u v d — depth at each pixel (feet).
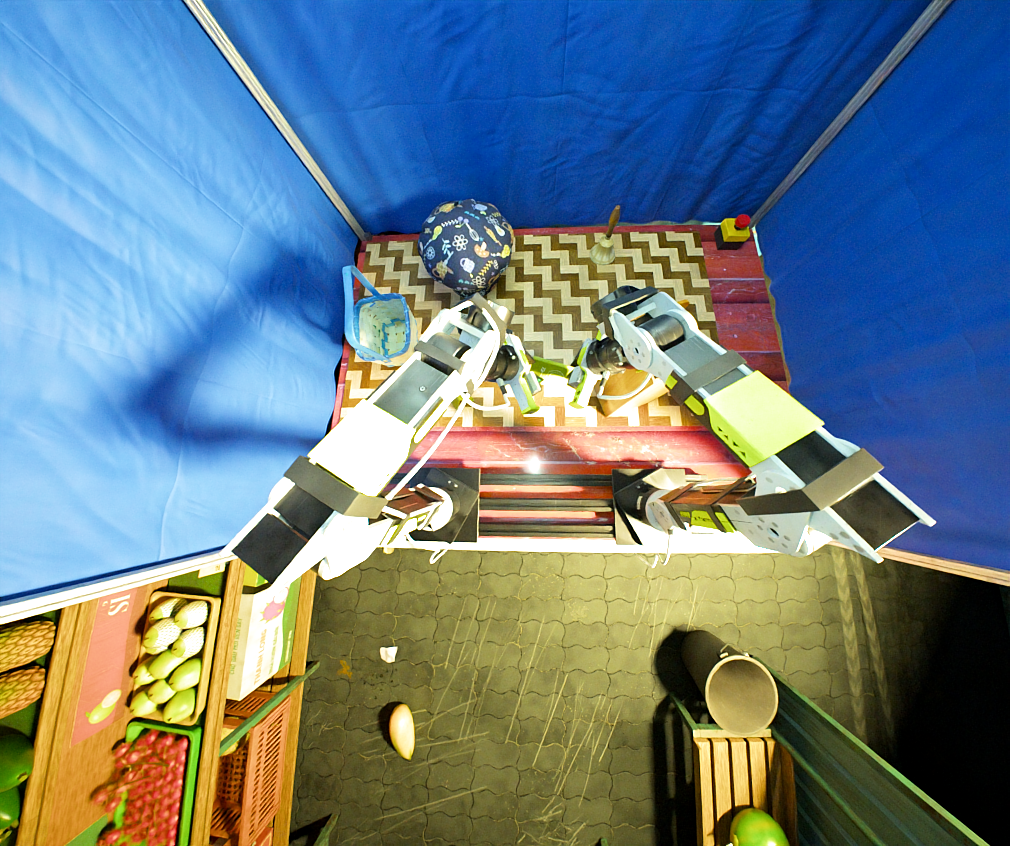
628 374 1.667
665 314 1.042
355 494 0.731
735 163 2.185
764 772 3.129
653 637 4.142
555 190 2.447
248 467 1.743
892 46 1.449
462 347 1.009
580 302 2.592
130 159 1.159
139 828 2.456
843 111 1.743
